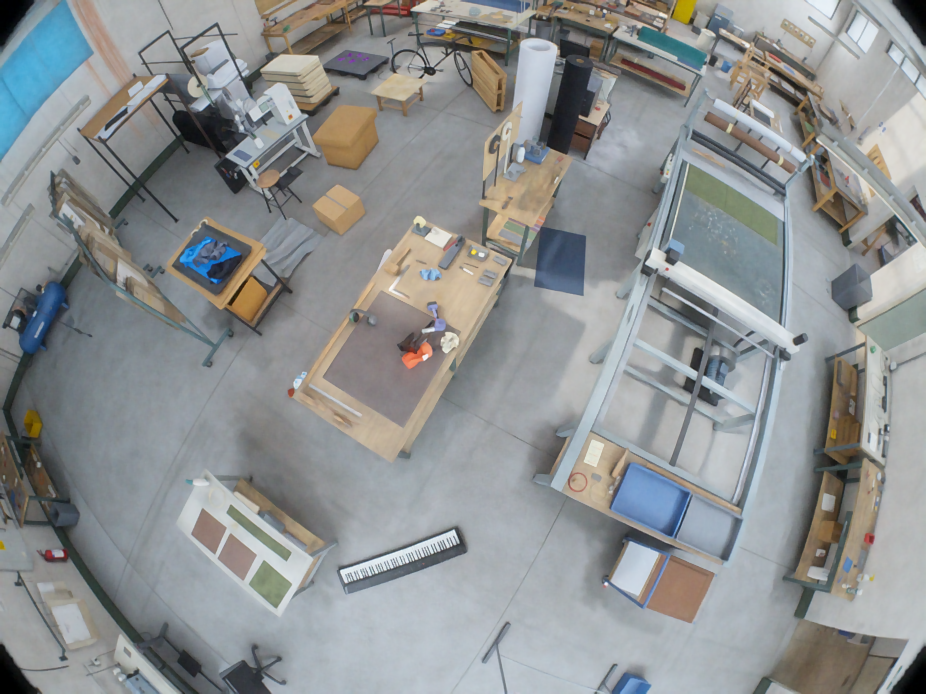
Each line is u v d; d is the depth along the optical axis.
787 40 5.824
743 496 2.450
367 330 2.893
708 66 6.309
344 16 6.226
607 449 2.590
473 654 2.751
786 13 5.081
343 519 3.200
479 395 3.626
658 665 2.609
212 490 2.549
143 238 4.422
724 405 3.558
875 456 2.444
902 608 1.074
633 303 2.989
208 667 2.508
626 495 2.464
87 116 3.139
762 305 3.023
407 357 2.693
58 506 2.675
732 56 6.796
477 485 3.328
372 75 5.607
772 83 6.096
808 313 3.977
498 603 2.935
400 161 4.733
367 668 2.674
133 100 2.986
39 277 3.528
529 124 4.454
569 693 2.563
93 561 2.774
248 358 3.750
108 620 2.300
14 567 1.453
